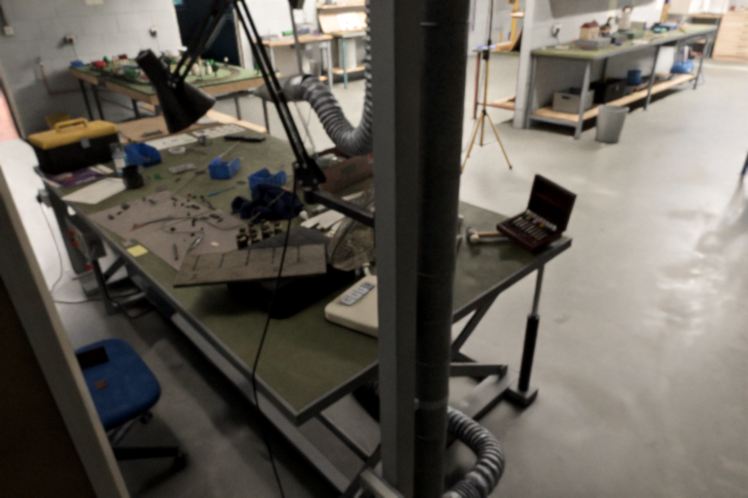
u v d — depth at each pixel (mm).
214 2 1132
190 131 3529
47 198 3086
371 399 2328
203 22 1187
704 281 3113
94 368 1877
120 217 2228
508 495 1884
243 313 1569
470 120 6622
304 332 1477
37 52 6172
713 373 2413
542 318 2831
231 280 1509
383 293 1034
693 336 2657
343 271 1671
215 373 2511
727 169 4788
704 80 8372
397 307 1020
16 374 710
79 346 2728
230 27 10858
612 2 6648
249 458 2061
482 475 1720
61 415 762
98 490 834
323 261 1591
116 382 1808
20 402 729
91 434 784
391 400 1154
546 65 6090
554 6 5794
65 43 6333
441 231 1013
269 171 2710
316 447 2100
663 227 3769
